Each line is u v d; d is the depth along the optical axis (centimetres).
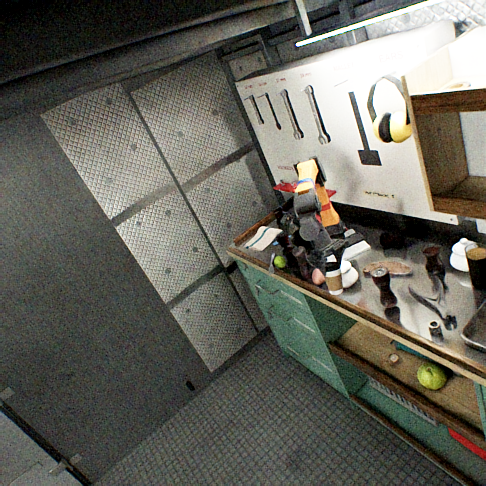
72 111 188.1
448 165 114.4
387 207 157.2
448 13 116.0
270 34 180.9
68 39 40.9
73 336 212.0
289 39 169.2
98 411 228.8
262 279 201.5
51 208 193.0
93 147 196.3
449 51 103.8
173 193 222.9
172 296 236.5
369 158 149.2
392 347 170.6
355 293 145.0
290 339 224.2
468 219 152.9
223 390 255.1
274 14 121.9
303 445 202.2
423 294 131.2
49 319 203.8
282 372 247.4
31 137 182.3
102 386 226.7
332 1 131.6
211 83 220.1
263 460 204.3
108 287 216.0
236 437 222.2
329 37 155.7
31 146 183.1
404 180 141.6
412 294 133.2
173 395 252.7
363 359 171.7
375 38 139.9
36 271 195.7
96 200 202.9
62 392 215.6
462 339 111.5
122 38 43.5
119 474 234.1
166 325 239.2
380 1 127.2
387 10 96.5
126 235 214.3
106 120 196.6
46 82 95.3
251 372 258.0
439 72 103.7
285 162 198.1
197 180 228.6
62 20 40.3
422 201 140.6
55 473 218.8
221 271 250.5
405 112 116.1
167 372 246.7
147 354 236.9
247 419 229.2
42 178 188.2
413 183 139.1
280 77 163.0
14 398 203.5
